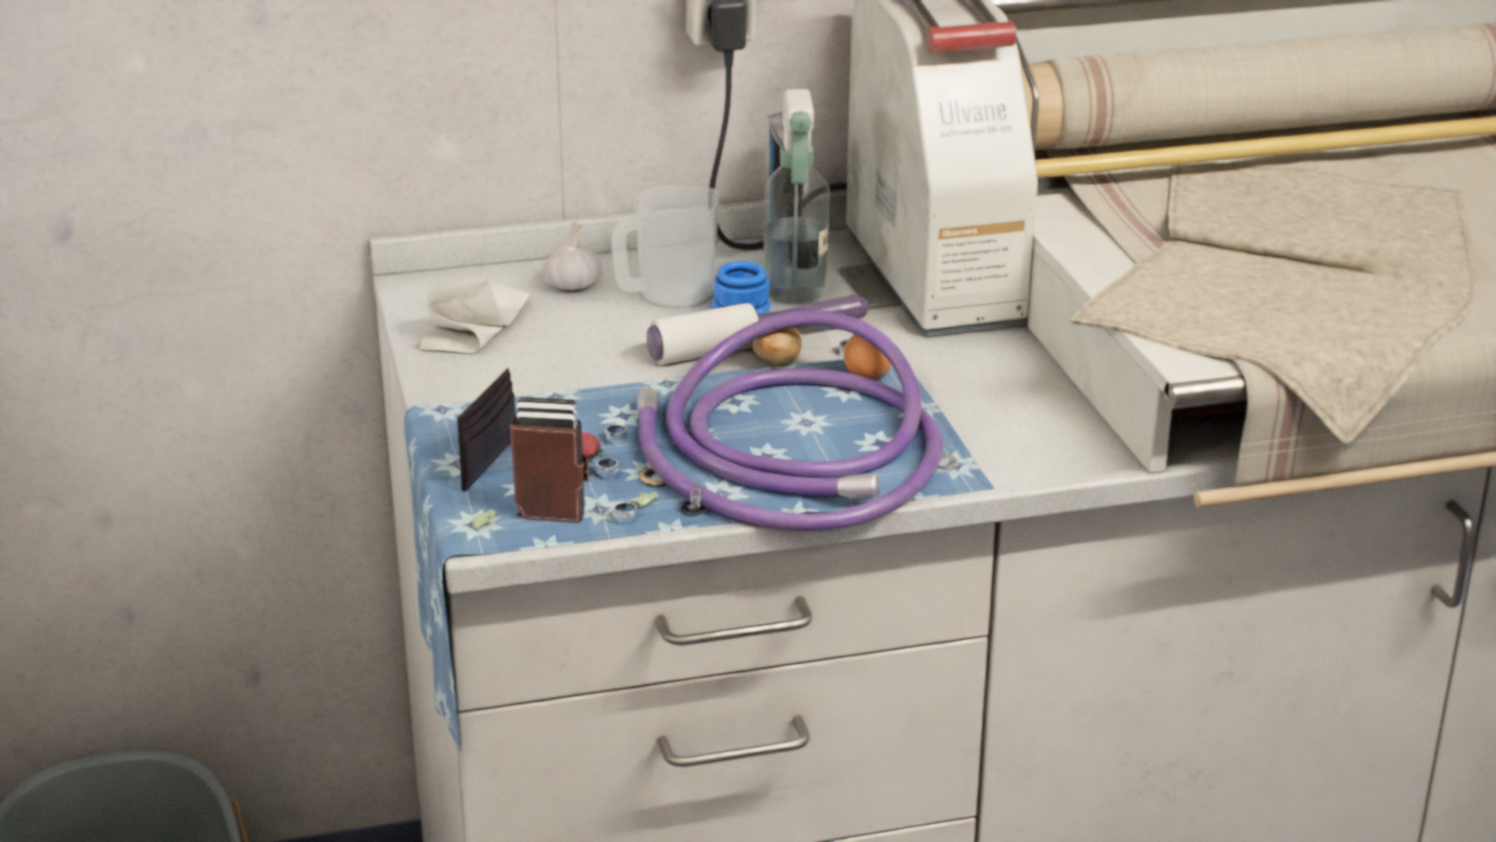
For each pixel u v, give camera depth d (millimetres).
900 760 2088
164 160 2245
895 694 2049
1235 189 2279
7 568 2413
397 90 2272
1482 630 2200
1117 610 2070
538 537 1876
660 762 2017
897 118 2209
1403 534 2115
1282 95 2310
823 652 2006
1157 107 2280
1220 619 2107
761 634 1928
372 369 2412
